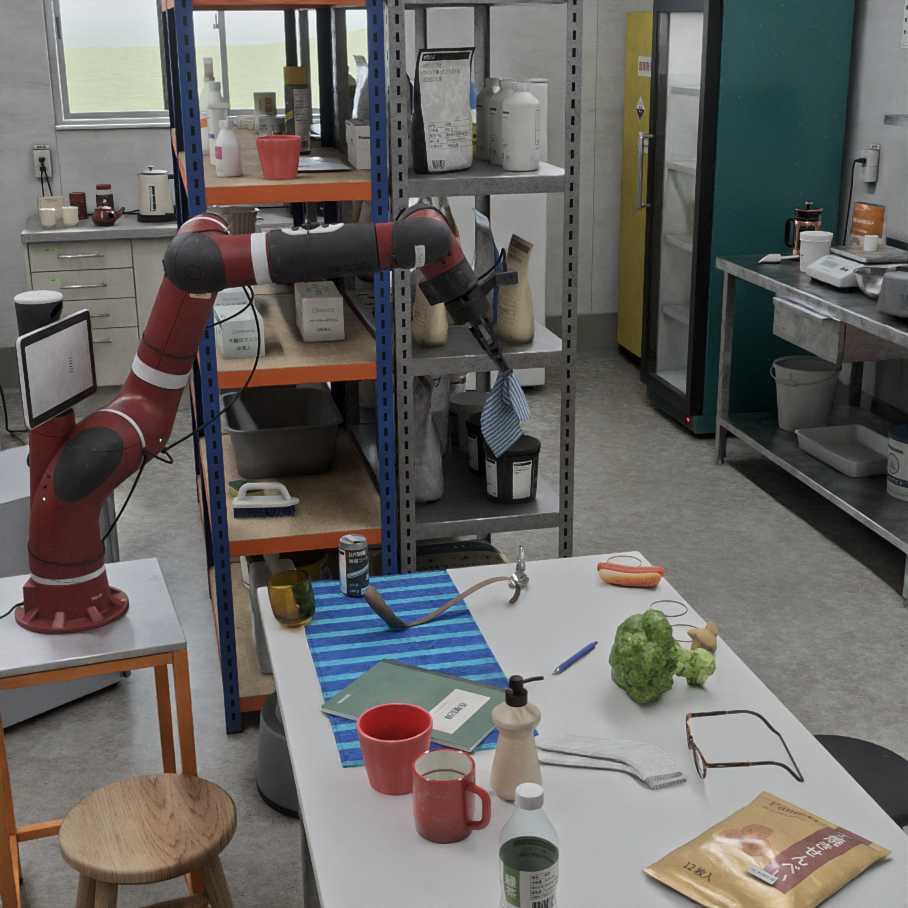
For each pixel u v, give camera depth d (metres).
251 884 2.877
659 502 5.122
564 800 1.846
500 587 2.539
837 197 5.660
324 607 2.450
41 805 3.175
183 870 2.191
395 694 2.110
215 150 3.226
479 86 4.032
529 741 1.829
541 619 2.403
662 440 5.873
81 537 2.427
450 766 1.800
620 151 7.042
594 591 2.518
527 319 3.400
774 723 2.042
